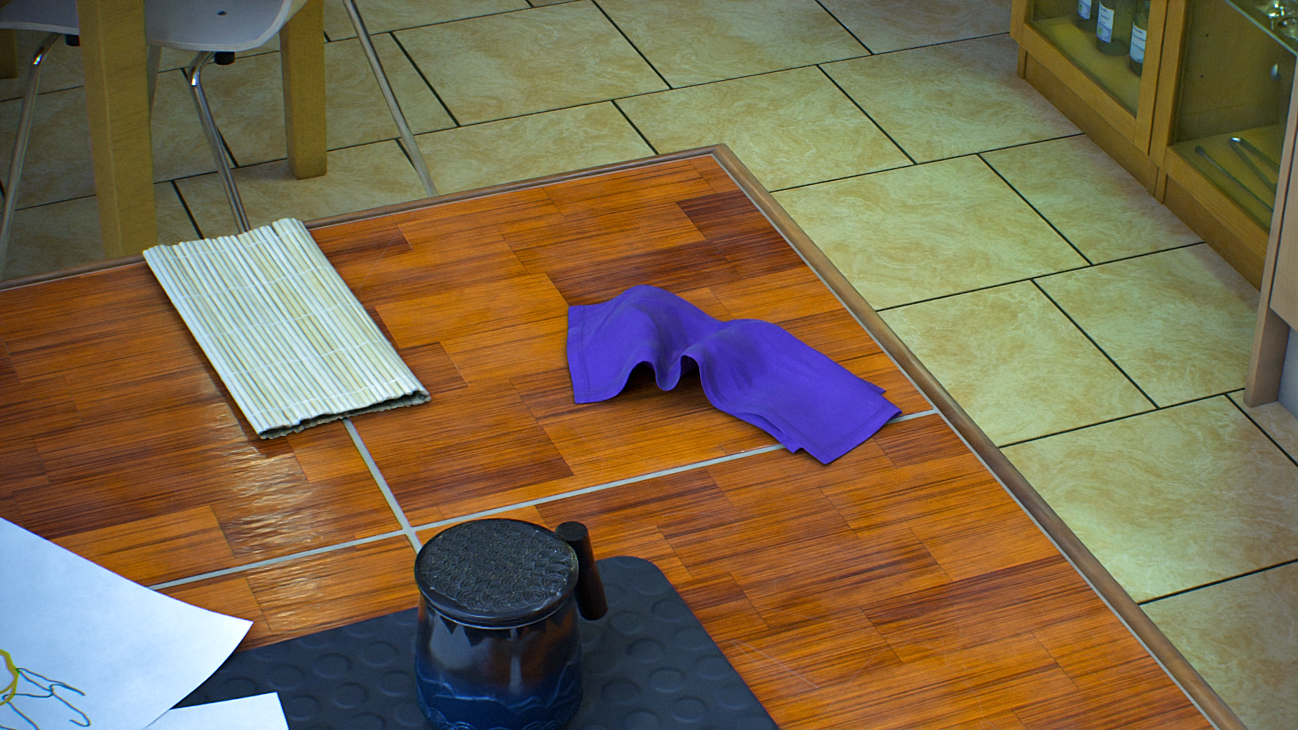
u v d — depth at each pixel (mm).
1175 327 3563
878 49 4187
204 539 1622
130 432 1710
